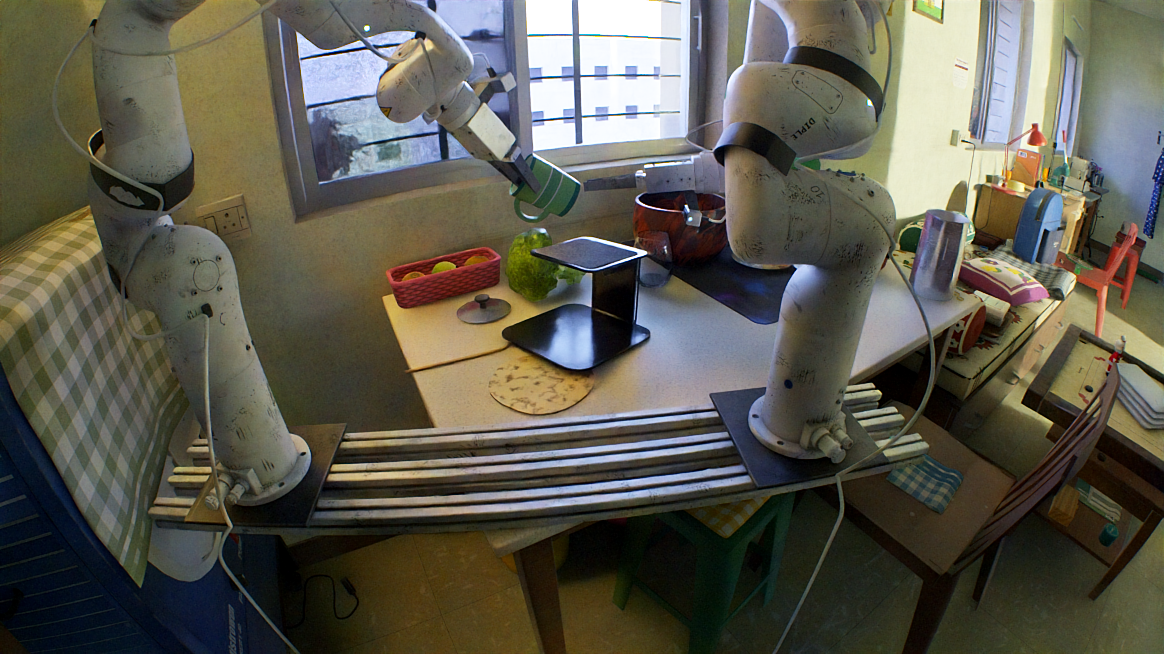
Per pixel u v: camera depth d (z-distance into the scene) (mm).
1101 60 3185
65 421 352
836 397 528
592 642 1103
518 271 952
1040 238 1929
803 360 511
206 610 563
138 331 606
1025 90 2506
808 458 549
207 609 567
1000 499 878
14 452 264
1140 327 2412
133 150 299
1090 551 975
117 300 546
